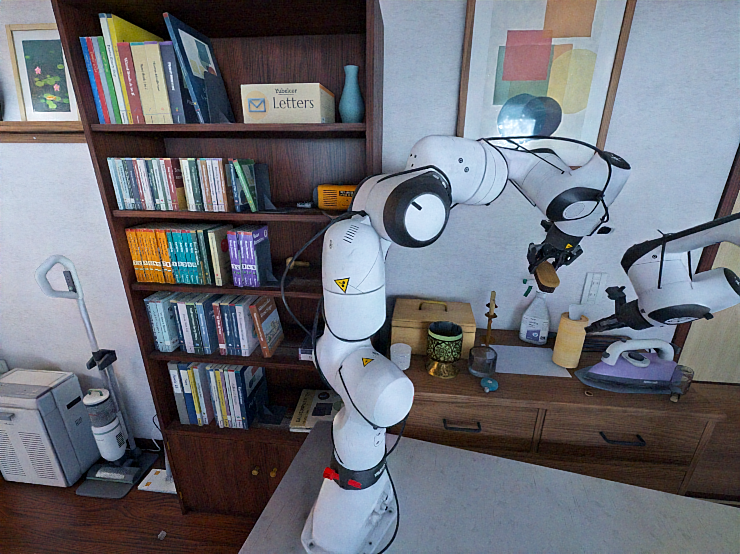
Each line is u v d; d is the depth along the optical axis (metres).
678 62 0.980
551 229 0.832
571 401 0.912
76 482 1.550
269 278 1.105
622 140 1.061
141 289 1.076
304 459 0.865
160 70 0.877
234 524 1.376
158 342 1.168
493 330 1.292
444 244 1.229
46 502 1.459
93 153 0.937
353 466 0.672
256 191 0.960
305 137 1.123
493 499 0.766
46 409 1.398
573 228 0.770
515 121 1.058
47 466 1.465
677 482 0.963
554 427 0.946
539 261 0.896
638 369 0.959
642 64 0.991
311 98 0.885
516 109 1.047
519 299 1.268
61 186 1.313
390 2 1.006
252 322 1.171
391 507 0.738
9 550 1.279
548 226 0.889
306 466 0.845
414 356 1.116
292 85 0.881
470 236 1.210
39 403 1.372
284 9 0.864
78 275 1.440
